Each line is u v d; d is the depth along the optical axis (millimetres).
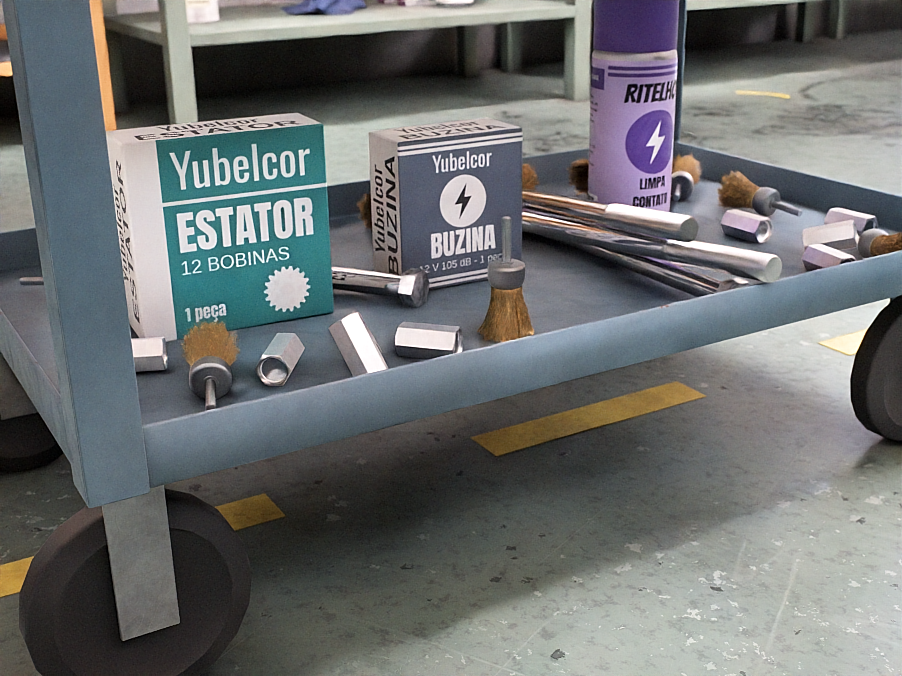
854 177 1800
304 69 2754
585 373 690
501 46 2944
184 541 622
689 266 799
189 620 638
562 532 808
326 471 900
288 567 771
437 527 817
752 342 1144
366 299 821
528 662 671
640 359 709
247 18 2298
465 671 664
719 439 942
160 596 616
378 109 2459
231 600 645
